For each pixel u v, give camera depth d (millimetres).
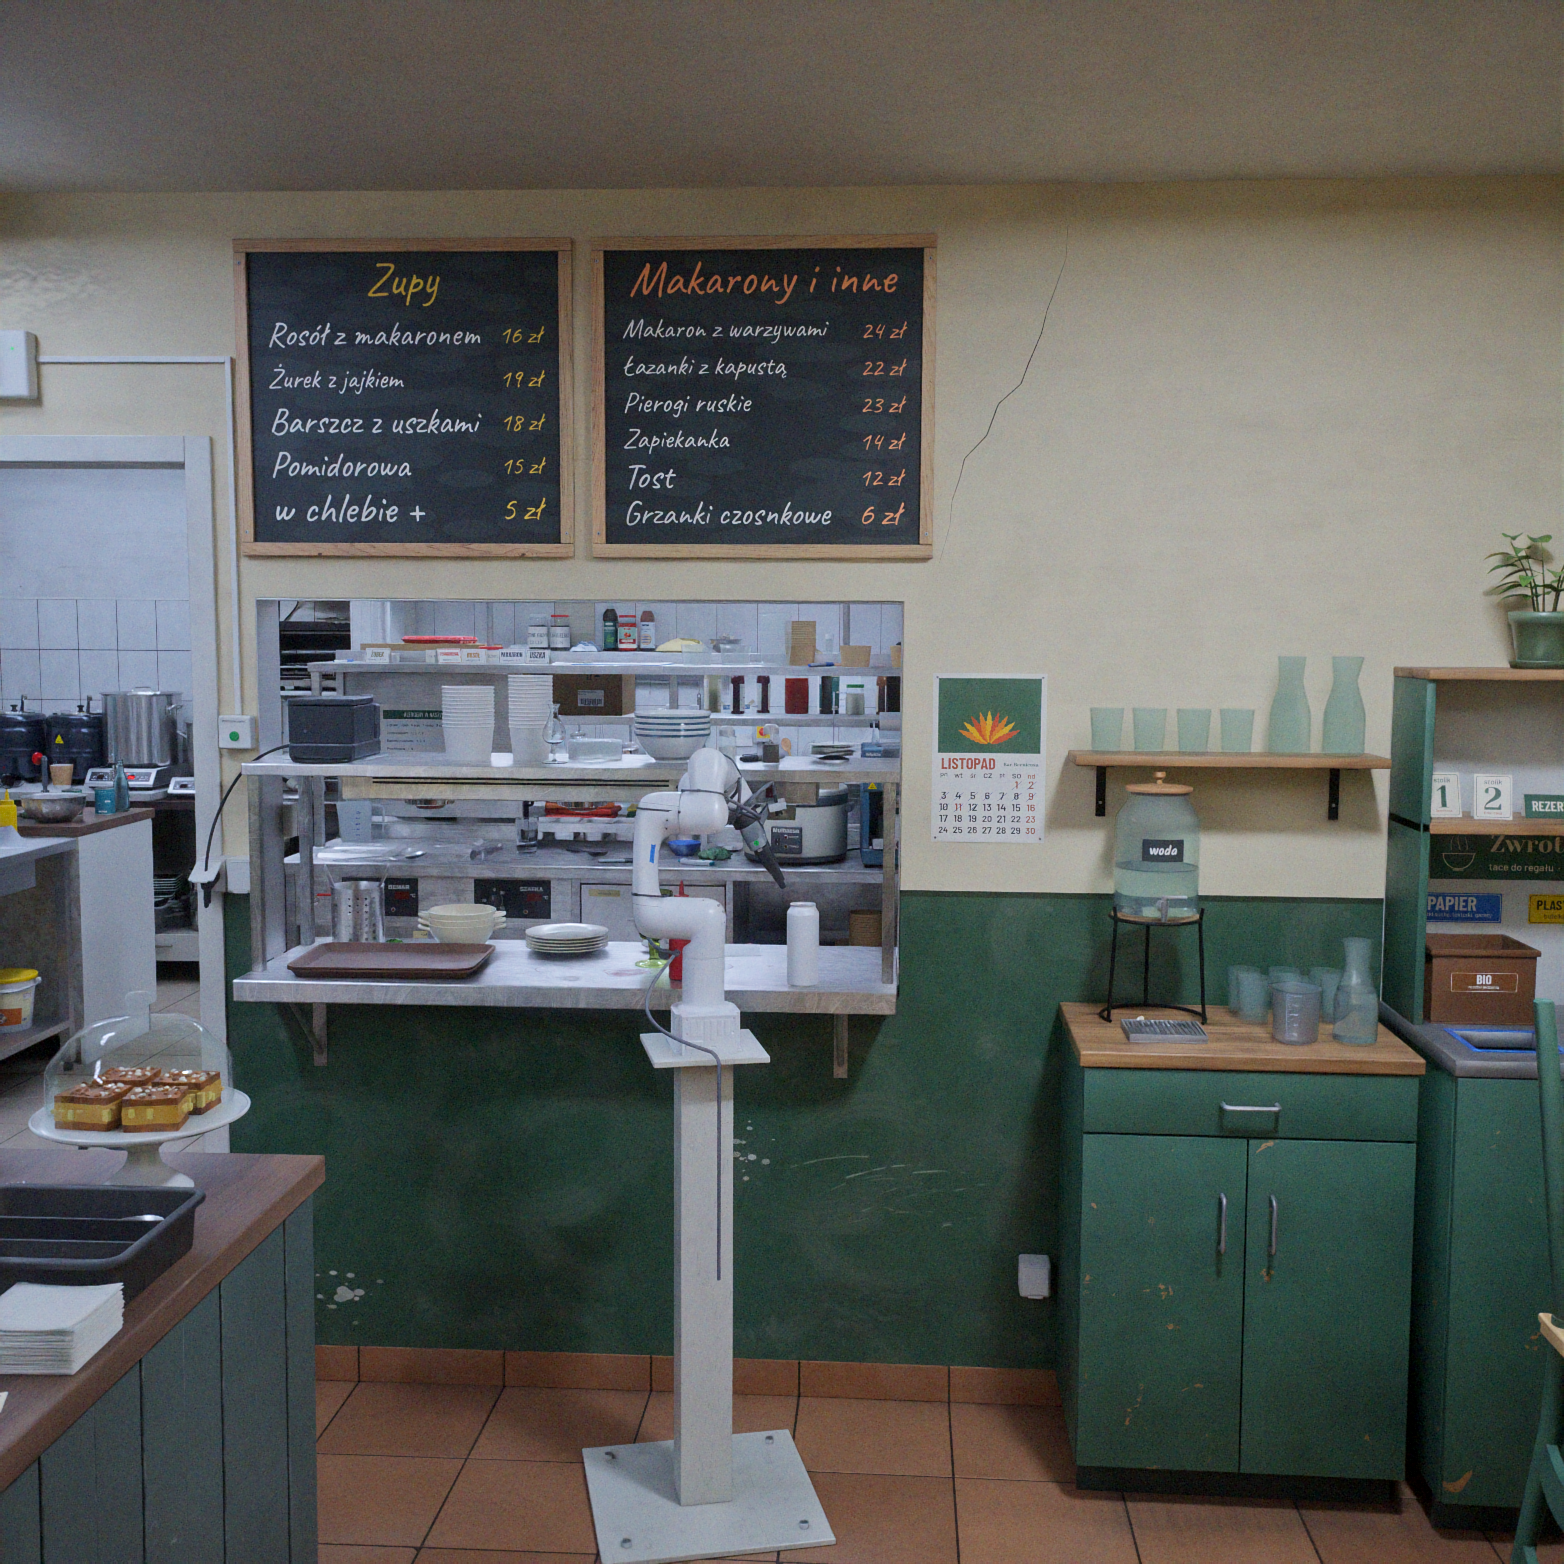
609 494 3568
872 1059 3657
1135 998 3605
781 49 2664
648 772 3515
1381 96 2896
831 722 6135
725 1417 3247
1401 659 3500
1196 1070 3181
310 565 3639
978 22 2543
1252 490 3488
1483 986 3332
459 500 3591
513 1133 3729
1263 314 3454
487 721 3711
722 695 8245
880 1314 3710
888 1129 3670
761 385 3524
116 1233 2044
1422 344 3438
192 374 3617
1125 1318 3234
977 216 3474
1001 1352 3700
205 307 3602
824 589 3568
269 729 3733
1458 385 3441
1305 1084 3168
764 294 3506
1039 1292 3622
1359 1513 3271
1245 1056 3165
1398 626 3494
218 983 3731
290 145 3224
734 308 3513
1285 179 3426
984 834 3592
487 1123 3731
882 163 3314
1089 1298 3235
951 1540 3159
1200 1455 3250
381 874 5618
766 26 2563
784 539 3551
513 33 2602
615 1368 3757
